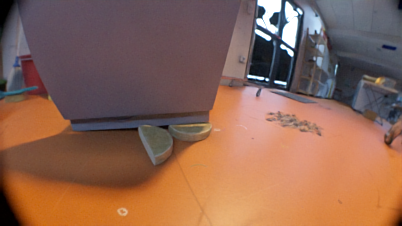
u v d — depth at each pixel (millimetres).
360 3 1260
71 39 134
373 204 110
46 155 145
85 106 227
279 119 632
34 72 344
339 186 193
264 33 1794
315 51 2467
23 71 295
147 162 239
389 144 411
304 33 2294
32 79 346
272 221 144
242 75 1753
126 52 195
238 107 741
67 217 79
